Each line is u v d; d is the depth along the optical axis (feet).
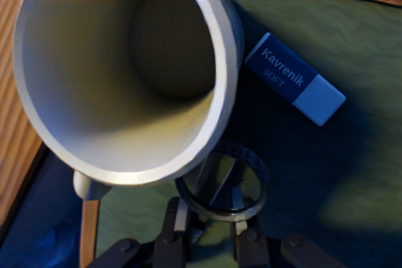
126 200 0.543
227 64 0.211
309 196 0.472
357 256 0.446
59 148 0.244
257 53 0.452
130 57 0.510
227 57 0.211
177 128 0.315
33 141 0.888
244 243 0.290
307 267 0.238
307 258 0.252
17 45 0.253
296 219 0.475
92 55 0.381
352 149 0.459
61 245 3.846
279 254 0.279
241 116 0.499
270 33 0.458
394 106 0.446
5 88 0.914
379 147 0.449
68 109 0.294
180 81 0.497
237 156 0.322
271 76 0.448
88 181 0.272
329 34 0.472
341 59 0.468
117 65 0.448
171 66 0.501
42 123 0.250
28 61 0.264
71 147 0.251
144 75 0.511
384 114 0.450
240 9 0.502
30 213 1.053
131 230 0.541
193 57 0.494
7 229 1.020
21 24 0.253
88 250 0.567
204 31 0.490
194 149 0.216
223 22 0.214
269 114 0.490
